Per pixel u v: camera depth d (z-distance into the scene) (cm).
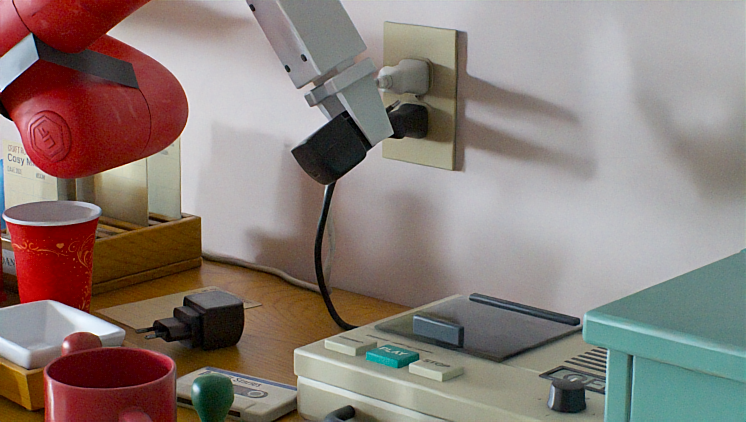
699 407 82.9
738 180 127.7
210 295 139.6
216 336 137.0
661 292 88.3
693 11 127.7
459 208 146.1
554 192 139.1
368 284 154.7
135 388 100.5
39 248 134.8
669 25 129.3
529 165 140.3
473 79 142.6
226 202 165.2
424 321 121.1
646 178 133.1
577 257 138.8
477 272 146.0
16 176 152.1
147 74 139.6
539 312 127.2
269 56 157.8
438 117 145.2
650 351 82.7
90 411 100.3
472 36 141.8
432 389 112.2
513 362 117.7
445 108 144.6
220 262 163.8
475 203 144.8
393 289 152.8
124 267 154.6
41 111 131.3
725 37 126.3
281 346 138.9
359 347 118.8
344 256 156.1
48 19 129.4
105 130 131.7
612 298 137.2
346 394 117.5
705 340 80.7
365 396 116.4
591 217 137.2
